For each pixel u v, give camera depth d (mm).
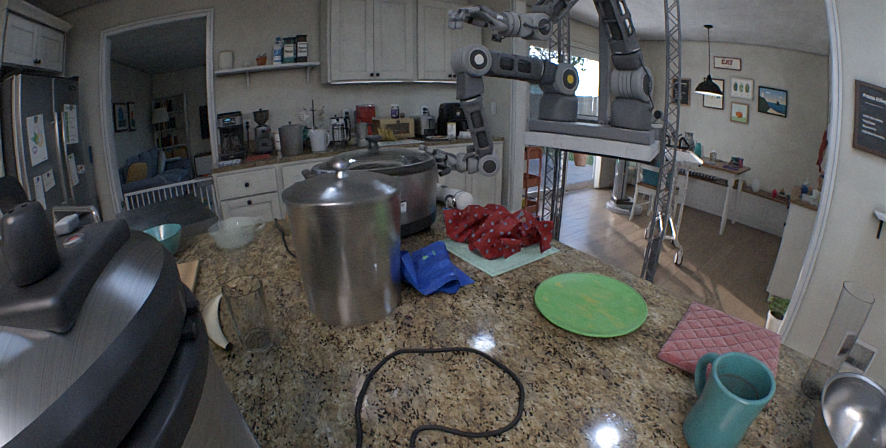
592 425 312
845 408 159
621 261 2693
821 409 156
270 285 606
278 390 362
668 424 290
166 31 2880
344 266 462
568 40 1397
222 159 2198
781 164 3059
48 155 1075
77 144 1467
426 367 420
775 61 2786
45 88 958
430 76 2893
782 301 1473
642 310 491
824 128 2361
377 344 463
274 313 520
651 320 484
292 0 2374
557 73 1064
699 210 4015
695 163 2151
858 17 530
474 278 647
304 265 479
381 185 482
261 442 283
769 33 2365
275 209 2209
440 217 982
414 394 375
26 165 835
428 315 534
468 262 709
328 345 455
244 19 2220
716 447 221
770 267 2311
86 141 1715
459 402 363
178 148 5766
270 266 682
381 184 485
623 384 364
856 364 765
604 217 3775
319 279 472
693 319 451
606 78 1126
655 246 1364
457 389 383
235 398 336
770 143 3158
